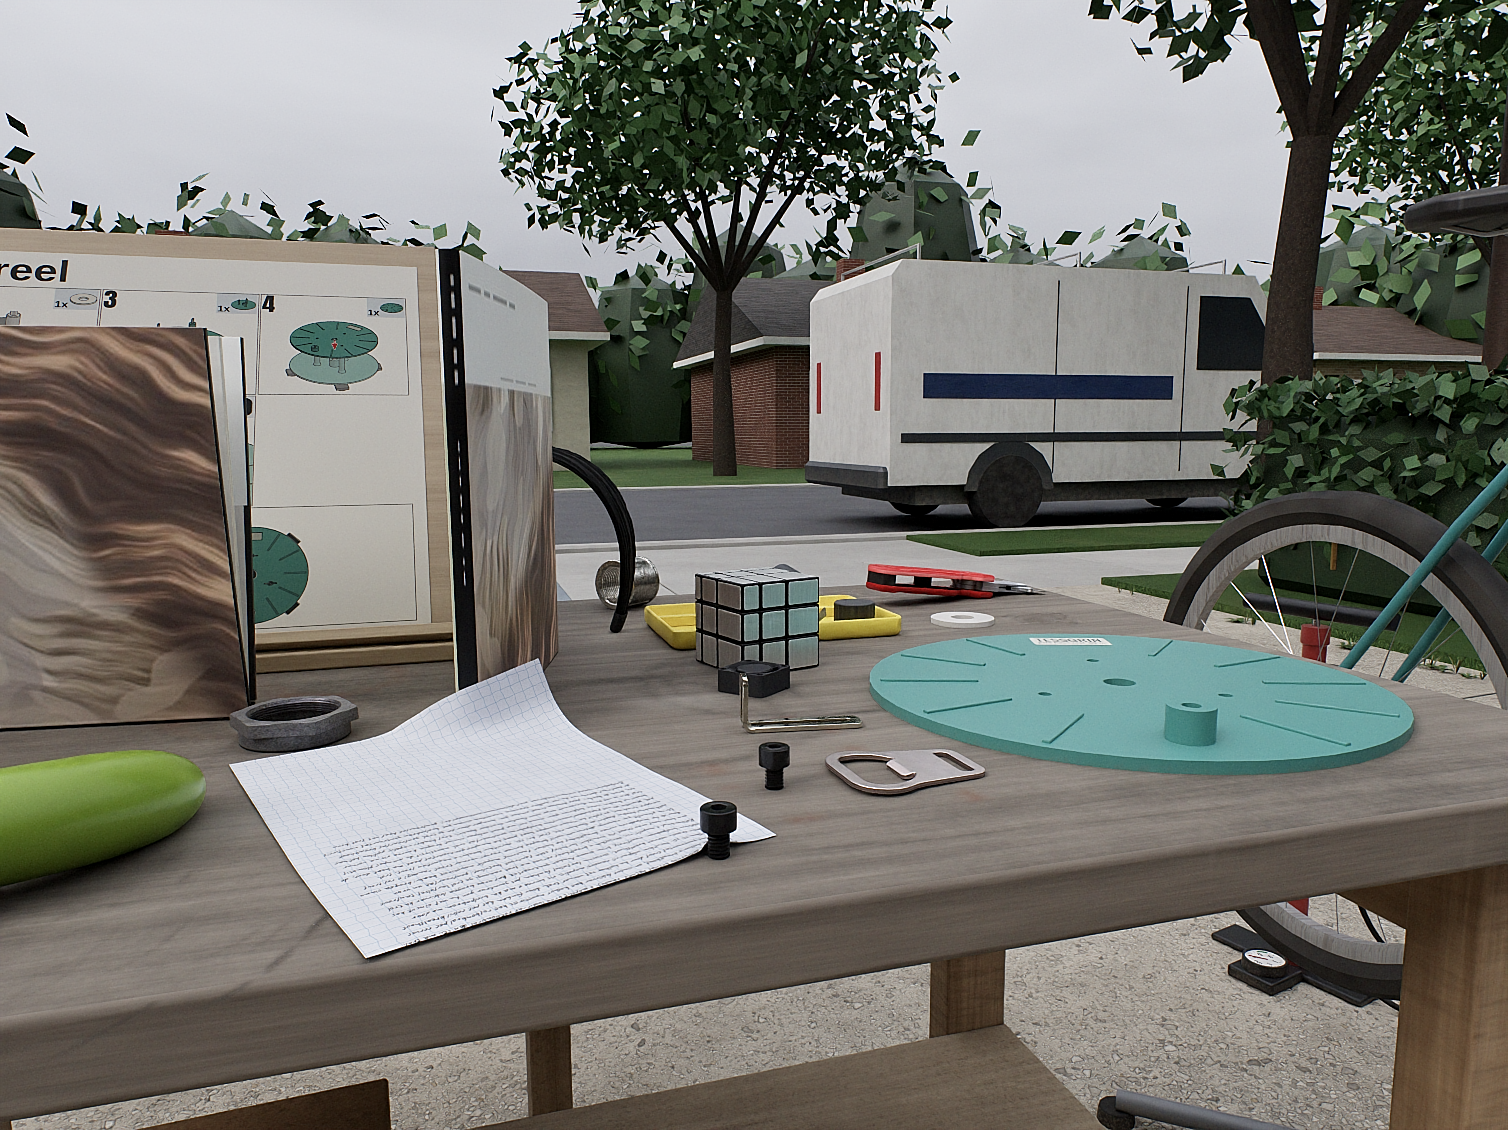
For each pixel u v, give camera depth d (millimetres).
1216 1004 1599
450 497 483
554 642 677
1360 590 4921
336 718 492
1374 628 1216
